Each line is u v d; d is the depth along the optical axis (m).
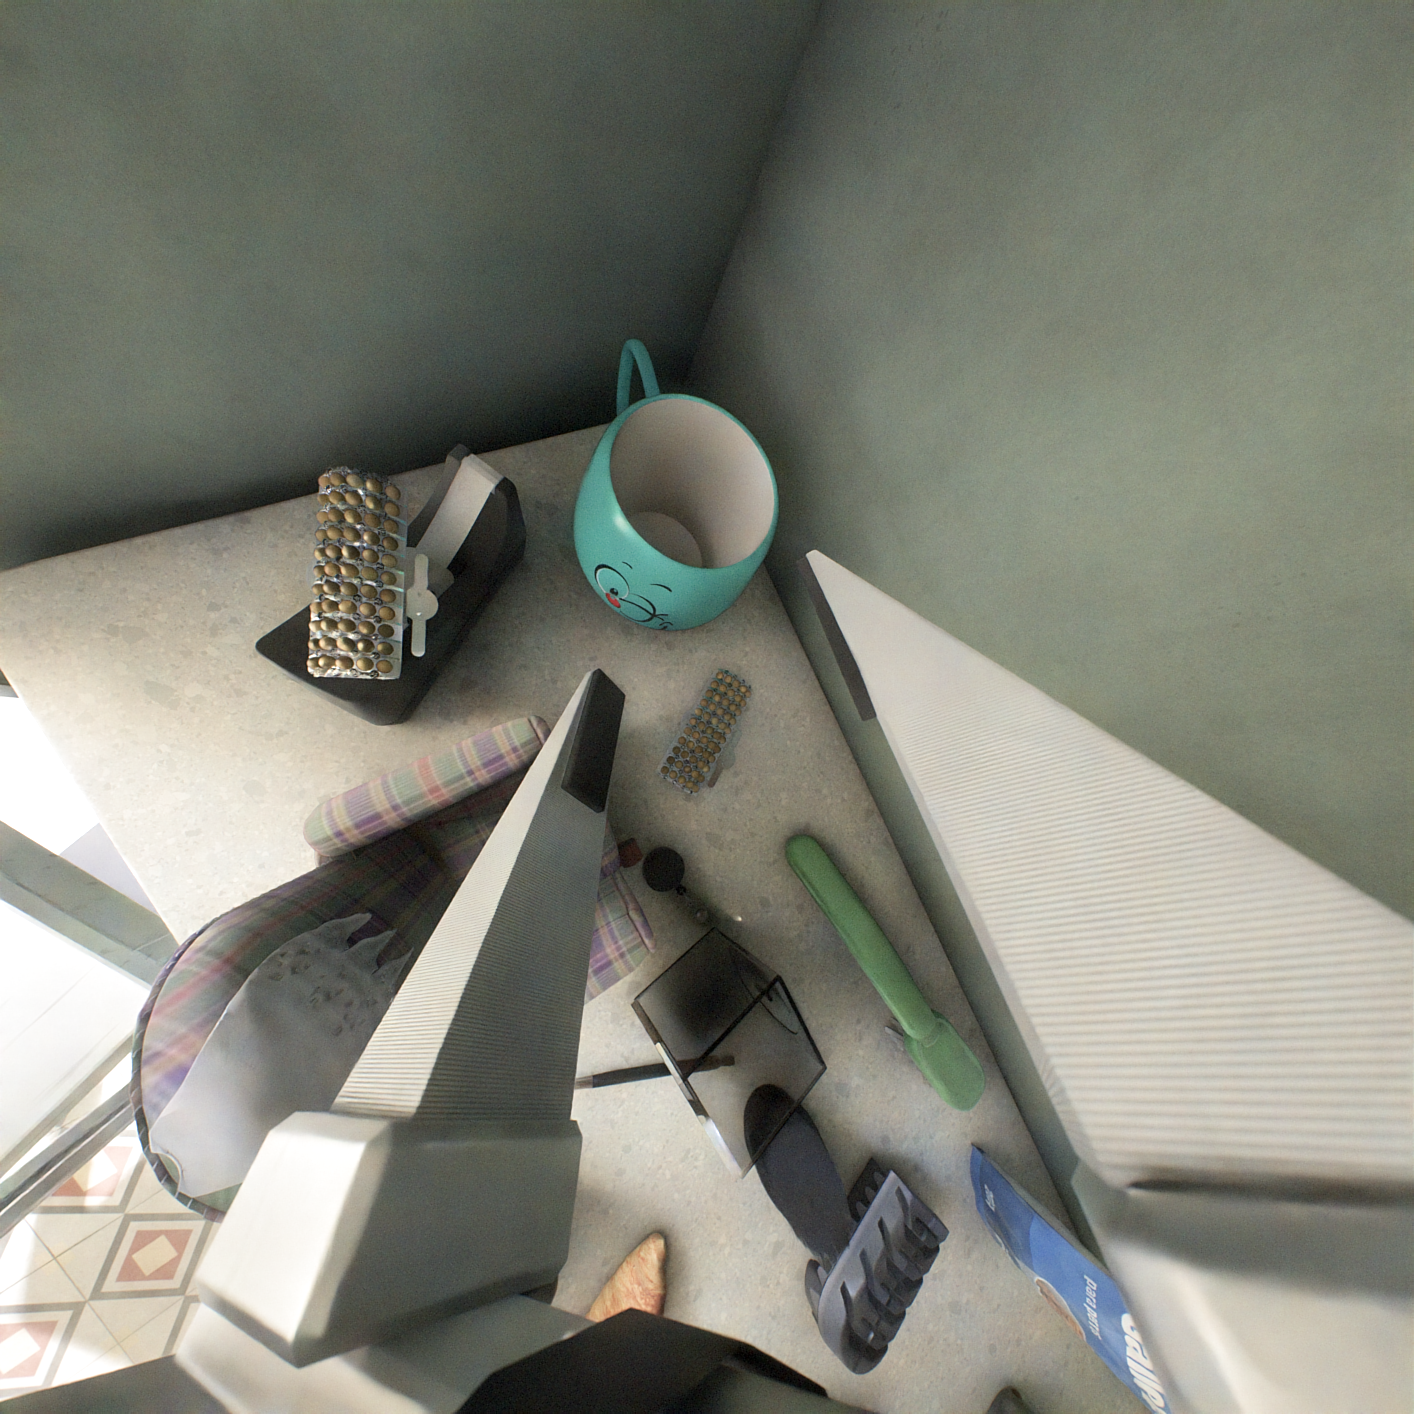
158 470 0.215
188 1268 0.735
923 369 0.195
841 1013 0.343
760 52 0.173
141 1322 0.710
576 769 0.069
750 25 0.164
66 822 0.727
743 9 0.159
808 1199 0.282
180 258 0.151
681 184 0.205
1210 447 0.137
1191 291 0.127
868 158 0.177
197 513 0.247
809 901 0.340
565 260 0.213
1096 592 0.179
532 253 0.203
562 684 0.289
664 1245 0.271
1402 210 0.098
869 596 0.051
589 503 0.214
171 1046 0.083
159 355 0.173
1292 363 0.119
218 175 0.138
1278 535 0.133
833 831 0.353
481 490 0.221
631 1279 0.261
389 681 0.209
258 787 0.231
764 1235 0.307
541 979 0.051
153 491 0.223
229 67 0.121
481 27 0.135
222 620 0.231
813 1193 0.282
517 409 0.286
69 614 0.211
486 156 0.164
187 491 0.232
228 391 0.197
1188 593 0.156
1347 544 0.124
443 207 0.172
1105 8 0.118
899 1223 0.304
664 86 0.169
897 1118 0.353
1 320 0.145
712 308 0.283
